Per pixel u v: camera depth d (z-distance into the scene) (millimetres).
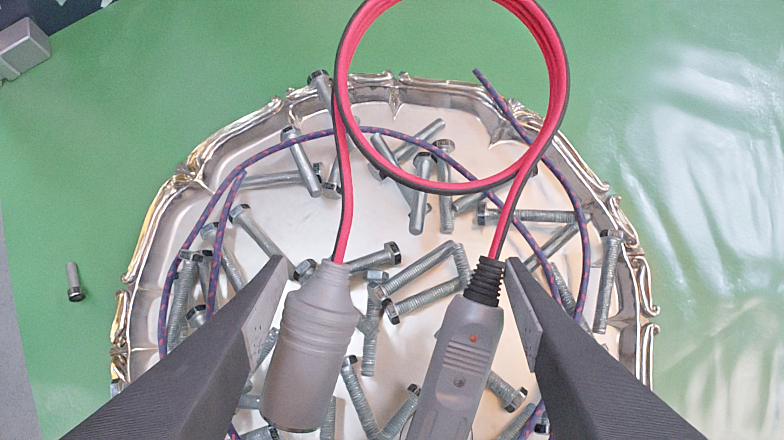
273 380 134
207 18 321
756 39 292
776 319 224
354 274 246
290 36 309
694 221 247
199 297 245
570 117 275
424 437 137
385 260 237
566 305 226
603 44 294
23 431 1069
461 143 270
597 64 288
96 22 330
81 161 283
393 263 238
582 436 80
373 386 224
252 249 254
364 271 237
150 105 296
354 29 143
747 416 207
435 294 231
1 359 1142
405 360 228
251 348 113
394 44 301
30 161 286
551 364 101
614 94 279
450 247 232
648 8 304
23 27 299
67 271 250
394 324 228
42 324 245
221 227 245
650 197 253
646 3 306
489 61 292
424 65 294
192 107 293
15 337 1163
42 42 313
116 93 302
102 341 240
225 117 288
